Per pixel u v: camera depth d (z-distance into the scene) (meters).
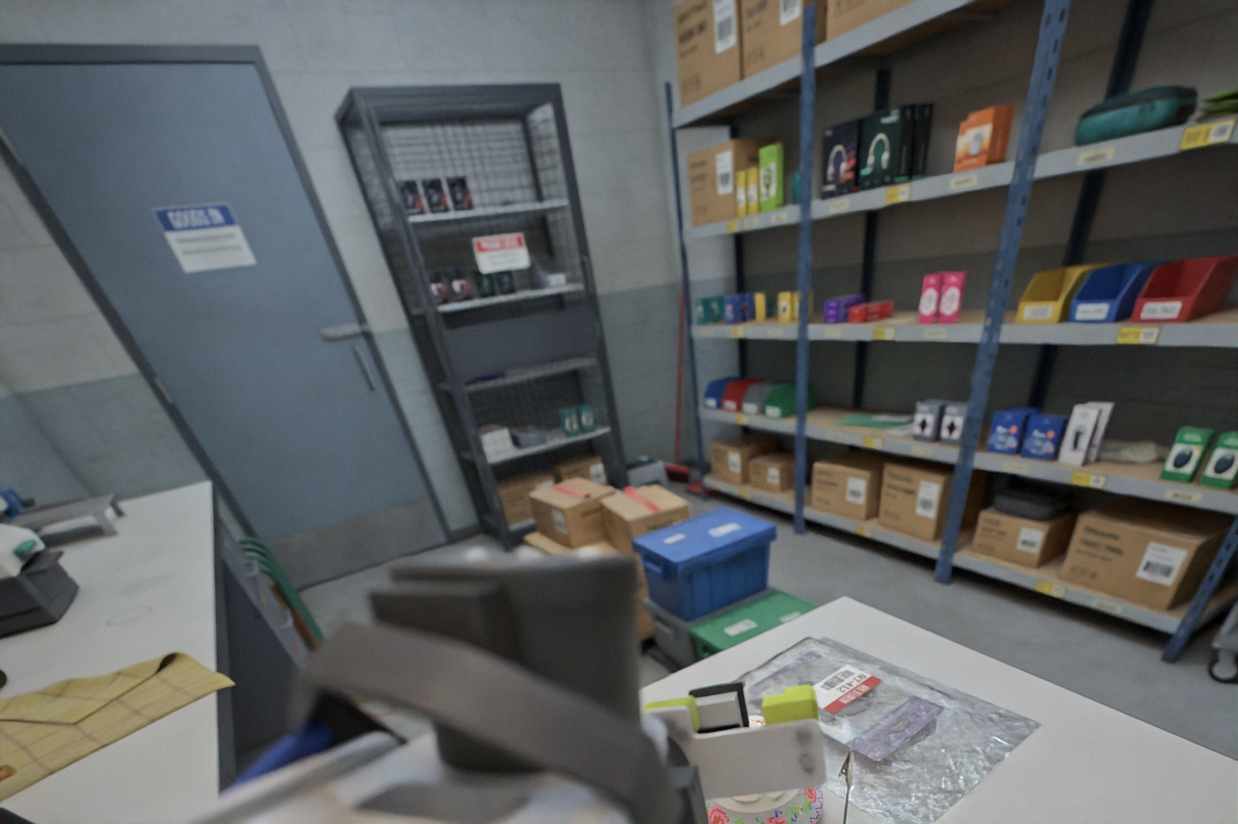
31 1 2.090
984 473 2.550
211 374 2.821
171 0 2.242
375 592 0.105
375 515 3.511
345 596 3.354
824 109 2.515
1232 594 2.027
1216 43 1.591
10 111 2.174
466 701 0.096
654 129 3.284
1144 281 1.726
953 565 2.772
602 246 3.440
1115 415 2.159
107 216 2.416
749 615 1.891
